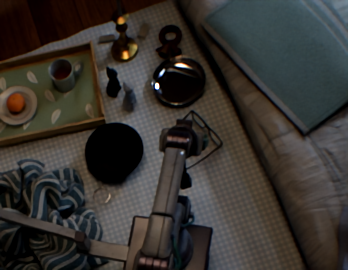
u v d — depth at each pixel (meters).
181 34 1.643
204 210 1.520
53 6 2.383
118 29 1.560
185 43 1.649
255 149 1.493
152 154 1.584
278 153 1.392
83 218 1.508
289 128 1.397
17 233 1.450
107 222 1.559
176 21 1.672
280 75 1.427
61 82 1.598
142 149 1.541
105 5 2.341
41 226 1.261
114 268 1.522
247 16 1.470
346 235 1.256
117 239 1.541
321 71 1.418
